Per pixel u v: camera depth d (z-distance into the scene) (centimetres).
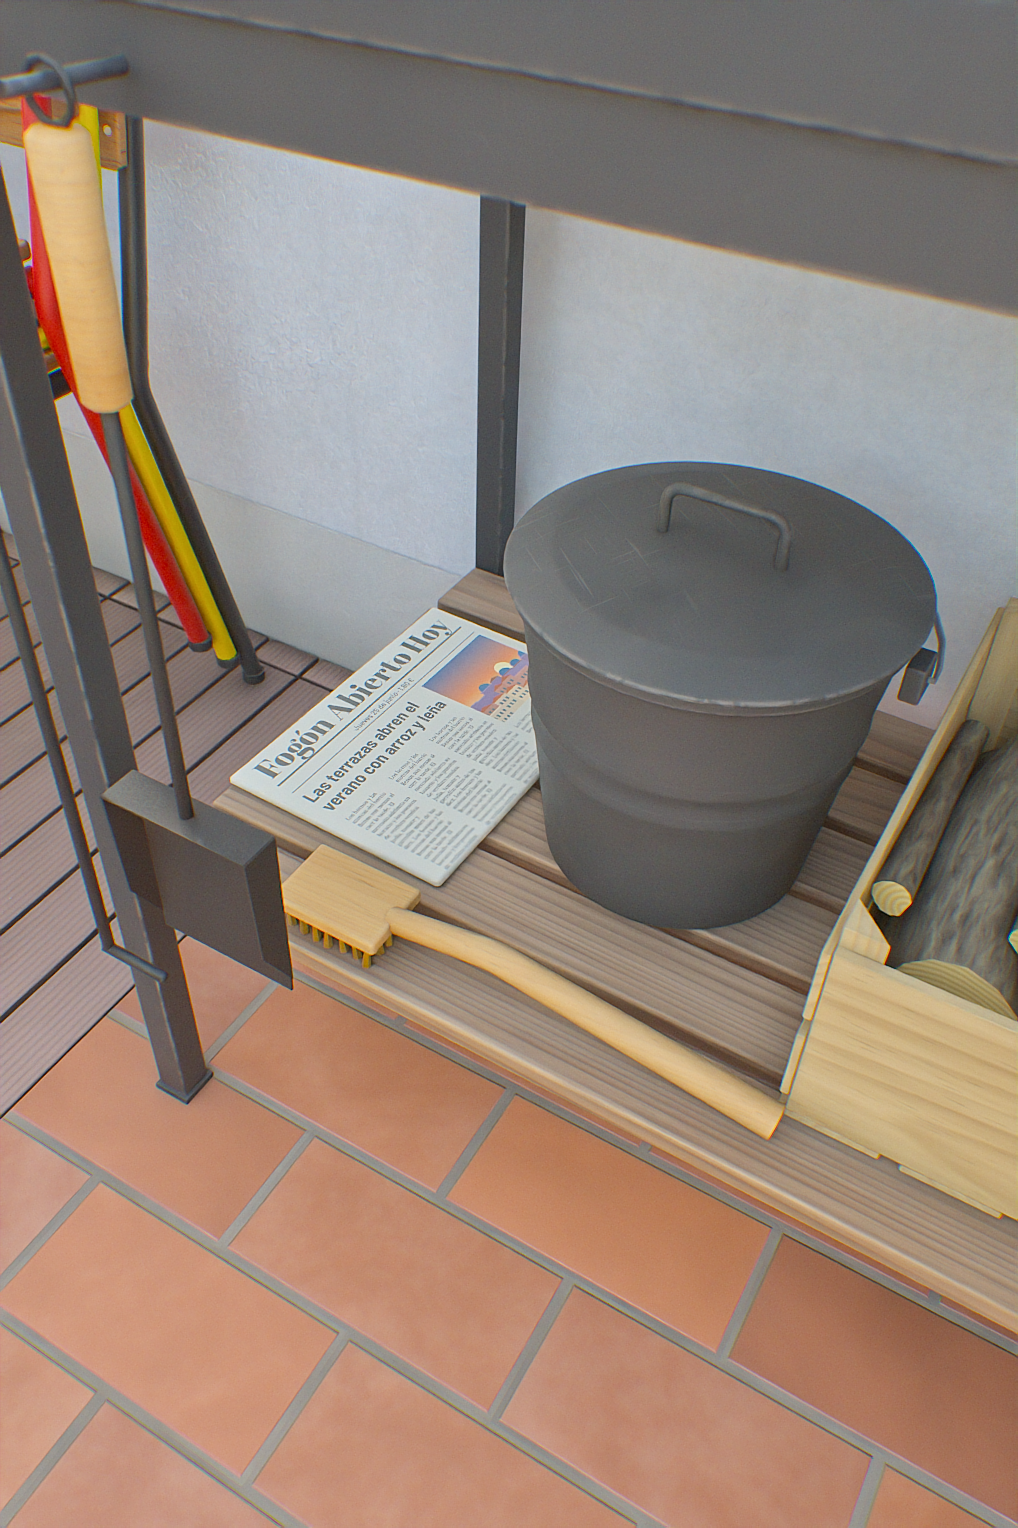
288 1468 84.6
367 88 42.5
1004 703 95.2
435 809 96.0
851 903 70.2
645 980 85.4
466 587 119.6
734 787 76.9
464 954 81.6
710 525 80.8
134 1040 109.6
